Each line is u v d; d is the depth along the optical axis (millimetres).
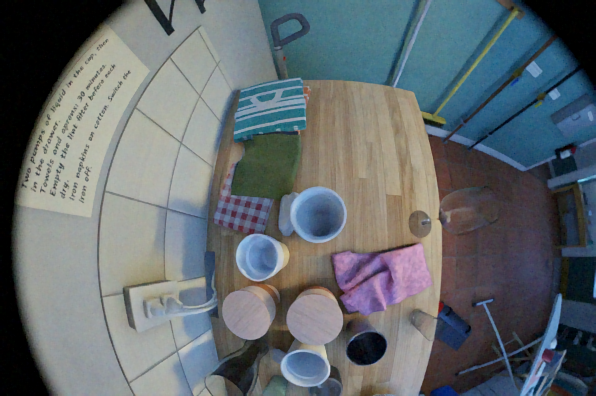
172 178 264
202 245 392
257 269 336
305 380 279
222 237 408
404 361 397
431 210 412
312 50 633
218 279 405
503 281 1299
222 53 276
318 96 424
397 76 735
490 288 1295
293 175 392
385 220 410
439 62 554
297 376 284
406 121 422
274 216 410
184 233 321
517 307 1284
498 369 1251
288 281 405
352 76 845
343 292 404
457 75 596
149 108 147
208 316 395
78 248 72
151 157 194
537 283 1293
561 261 1299
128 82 75
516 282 1298
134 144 147
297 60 708
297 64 741
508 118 718
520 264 1304
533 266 1303
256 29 371
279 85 377
